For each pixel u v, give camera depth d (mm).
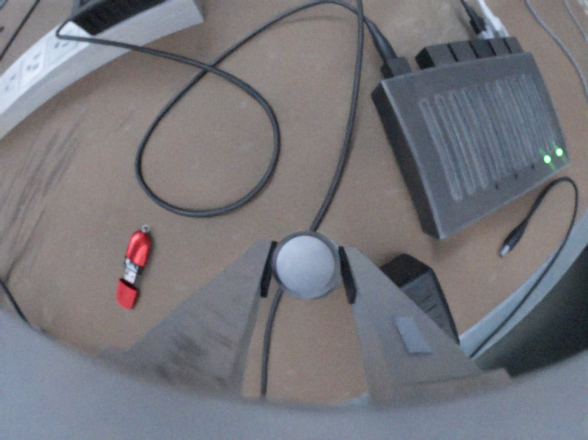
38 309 191
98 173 176
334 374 192
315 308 186
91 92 169
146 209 179
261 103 168
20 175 176
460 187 147
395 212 179
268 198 178
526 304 188
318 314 187
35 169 175
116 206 179
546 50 159
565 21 150
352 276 85
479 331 190
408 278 142
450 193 147
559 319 1139
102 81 168
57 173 176
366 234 180
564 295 1120
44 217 180
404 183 177
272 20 159
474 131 143
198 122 173
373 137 174
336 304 186
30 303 190
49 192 178
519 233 171
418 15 162
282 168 176
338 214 179
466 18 160
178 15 146
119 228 181
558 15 150
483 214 149
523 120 143
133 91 170
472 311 187
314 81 170
